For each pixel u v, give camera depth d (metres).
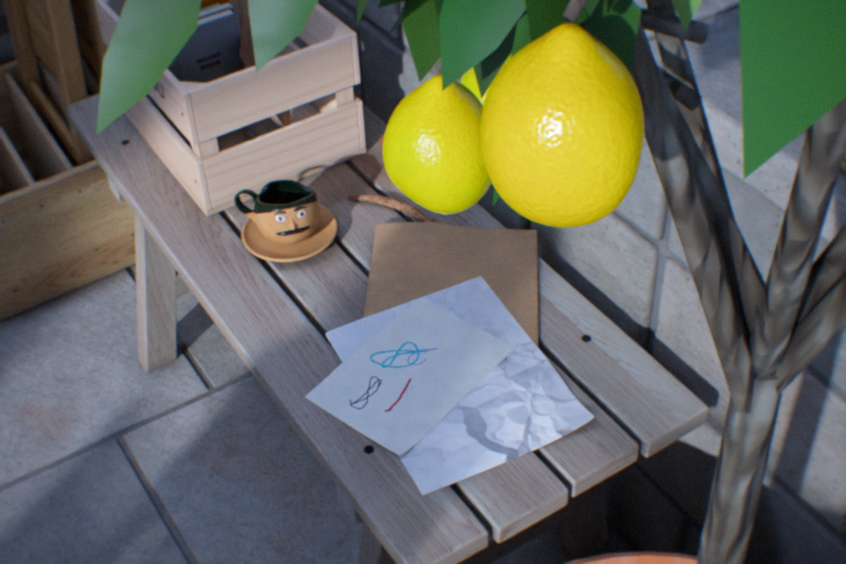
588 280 1.486
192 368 2.009
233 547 1.718
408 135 0.528
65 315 2.127
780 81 0.103
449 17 0.432
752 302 0.609
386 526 1.186
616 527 1.712
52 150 2.136
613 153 0.356
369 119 1.755
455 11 0.431
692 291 1.302
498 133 0.365
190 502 1.786
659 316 1.382
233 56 1.664
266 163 1.597
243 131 1.721
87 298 2.160
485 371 1.336
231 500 1.786
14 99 2.345
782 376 0.635
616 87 0.356
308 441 1.291
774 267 0.546
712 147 0.644
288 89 1.546
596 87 0.352
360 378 1.341
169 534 1.740
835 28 0.104
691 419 1.279
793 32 0.104
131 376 2.000
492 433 1.274
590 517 1.605
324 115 1.606
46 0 1.881
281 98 1.548
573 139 0.352
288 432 1.888
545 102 0.353
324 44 1.537
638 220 1.332
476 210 1.575
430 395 1.316
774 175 1.068
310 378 1.351
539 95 0.354
